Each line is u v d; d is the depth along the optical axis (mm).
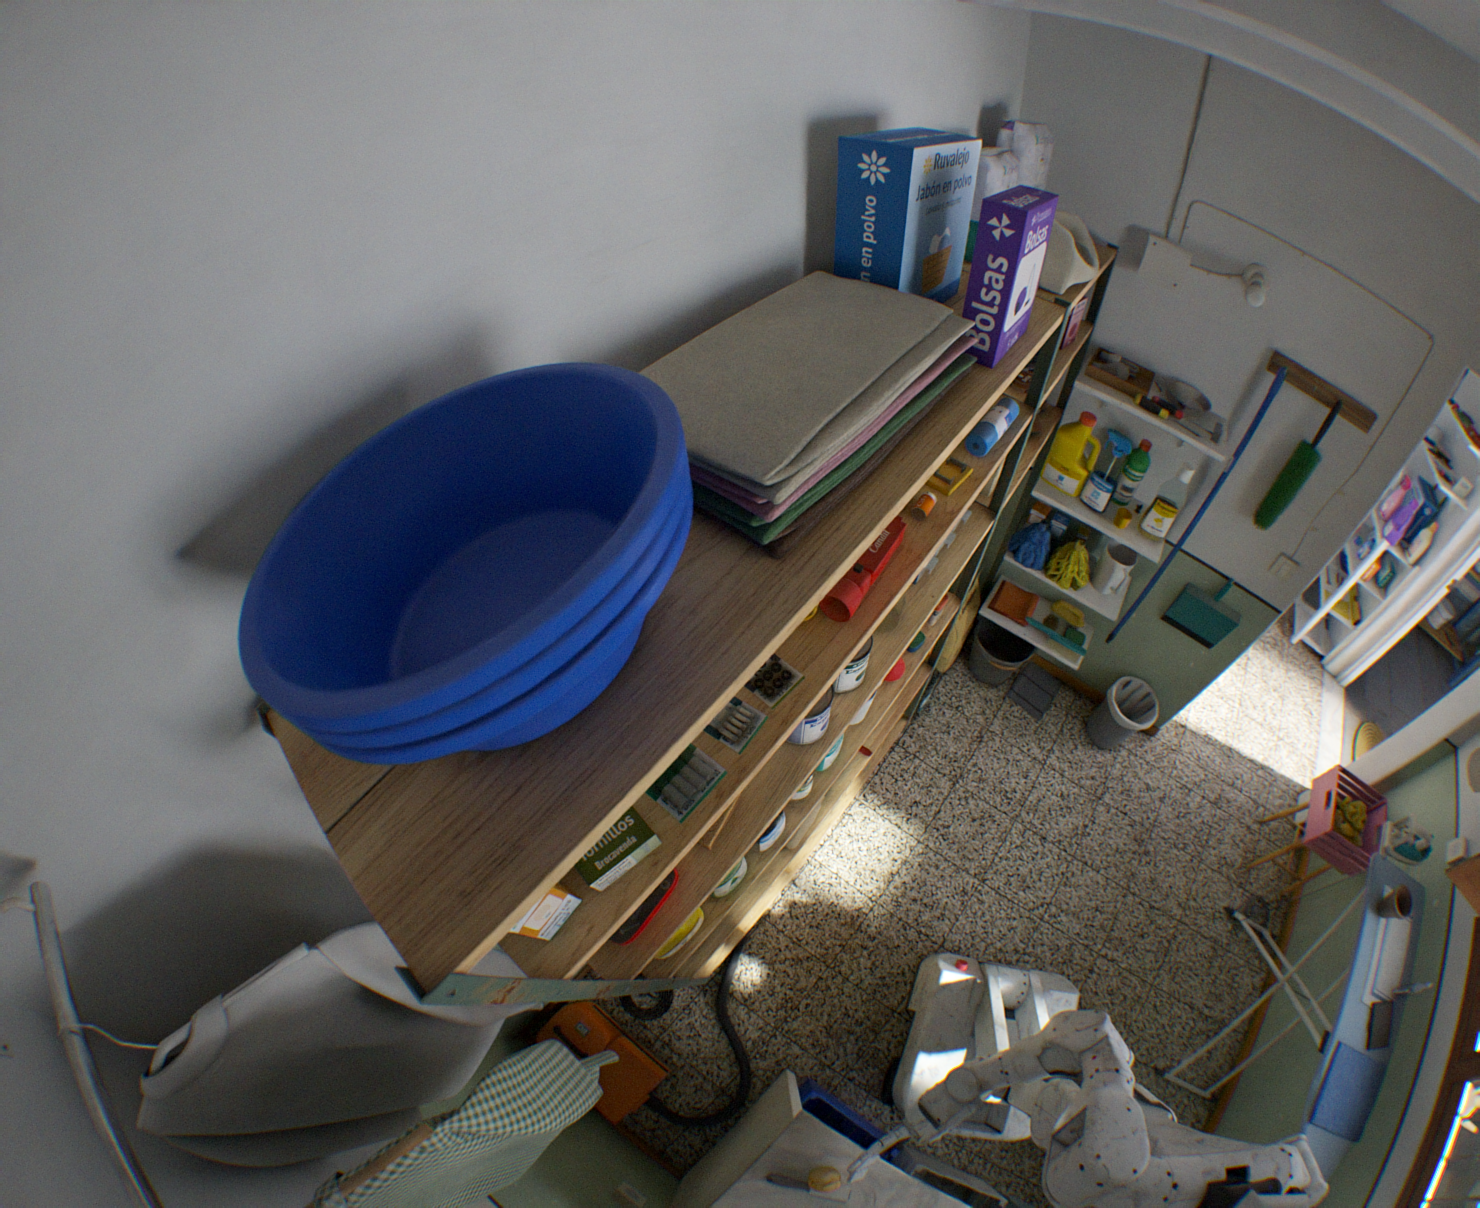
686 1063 1603
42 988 204
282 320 325
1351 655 2200
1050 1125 711
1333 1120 552
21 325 140
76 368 195
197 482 322
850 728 1430
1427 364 726
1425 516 1653
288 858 544
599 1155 1145
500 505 502
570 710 421
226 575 377
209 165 208
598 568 307
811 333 651
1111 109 966
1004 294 670
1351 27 156
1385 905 871
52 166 103
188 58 141
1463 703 1028
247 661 272
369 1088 529
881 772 2292
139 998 346
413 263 393
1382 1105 500
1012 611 2229
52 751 246
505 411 458
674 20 413
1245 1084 1150
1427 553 1627
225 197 233
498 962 750
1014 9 830
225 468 340
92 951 284
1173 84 808
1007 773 2249
